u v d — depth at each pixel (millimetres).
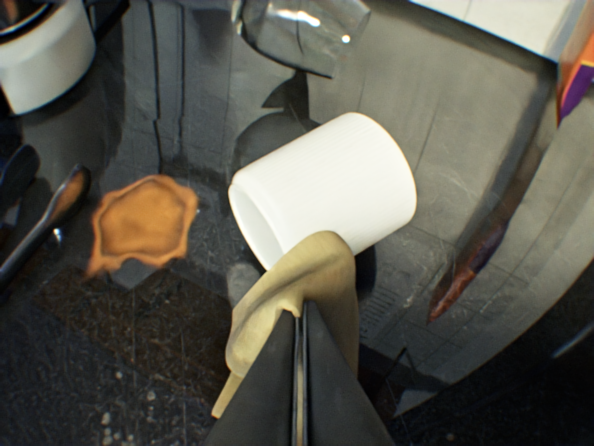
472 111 412
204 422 263
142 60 414
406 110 404
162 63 413
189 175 351
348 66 427
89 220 325
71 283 299
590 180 385
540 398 283
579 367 295
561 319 313
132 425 258
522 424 274
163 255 315
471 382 287
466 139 393
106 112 378
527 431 271
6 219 319
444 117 404
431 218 348
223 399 266
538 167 385
